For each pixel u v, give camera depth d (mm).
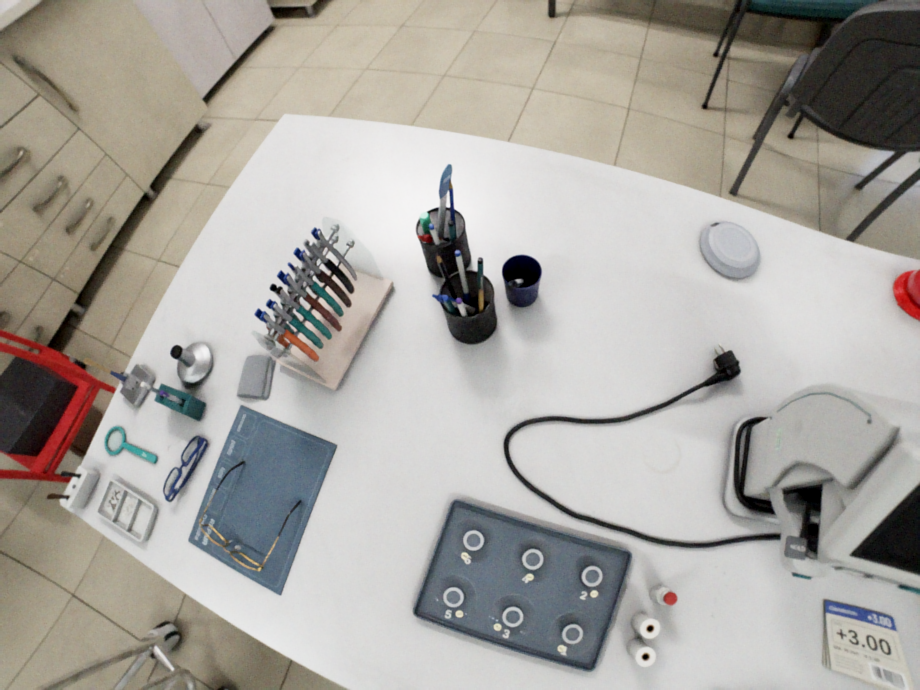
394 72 2201
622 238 810
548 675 570
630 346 736
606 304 767
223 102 2327
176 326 852
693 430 675
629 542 628
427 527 669
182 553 684
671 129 1870
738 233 763
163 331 852
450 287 706
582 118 1934
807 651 536
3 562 1471
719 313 739
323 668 600
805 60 1313
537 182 875
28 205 1505
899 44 959
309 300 668
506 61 2143
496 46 2205
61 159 1559
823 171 1718
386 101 2111
